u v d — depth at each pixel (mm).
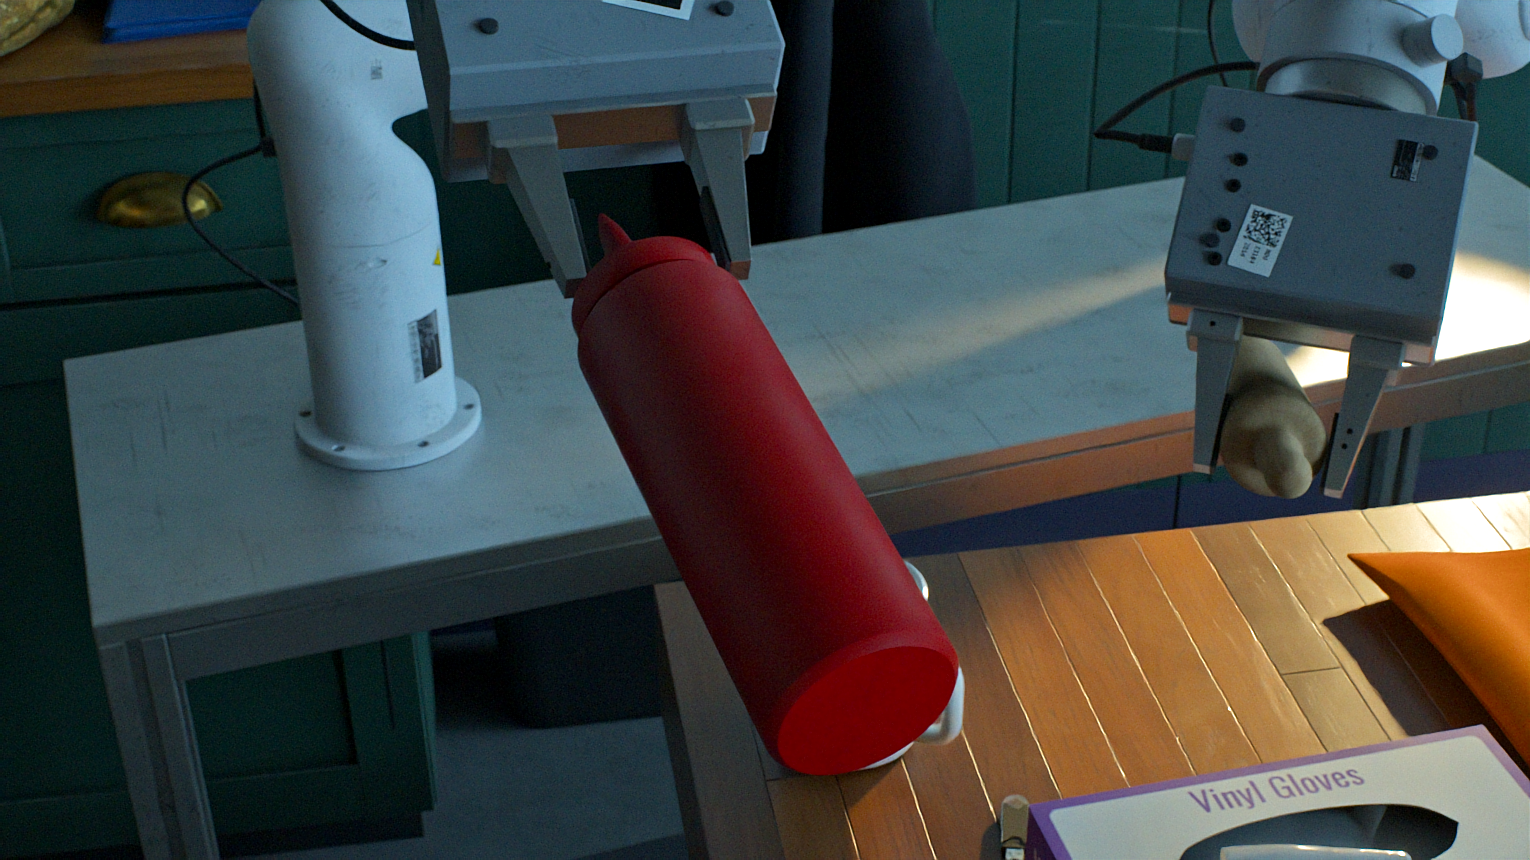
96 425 1420
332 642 1281
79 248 1754
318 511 1322
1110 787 1103
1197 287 836
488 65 645
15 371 1793
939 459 1367
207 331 1803
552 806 2242
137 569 1268
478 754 2319
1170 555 1290
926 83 2092
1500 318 1524
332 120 1246
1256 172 838
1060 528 2590
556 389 1453
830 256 1629
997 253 1630
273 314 1805
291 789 2067
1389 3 840
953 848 1064
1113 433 1404
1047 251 1631
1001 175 2332
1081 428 1397
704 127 666
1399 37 837
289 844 2177
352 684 2014
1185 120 2334
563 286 632
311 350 1357
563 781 2277
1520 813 974
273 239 1779
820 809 1091
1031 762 1121
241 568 1267
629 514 1314
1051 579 1270
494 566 1291
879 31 2069
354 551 1282
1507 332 1506
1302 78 845
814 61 2026
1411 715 1150
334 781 2070
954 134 2145
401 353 1343
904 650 520
